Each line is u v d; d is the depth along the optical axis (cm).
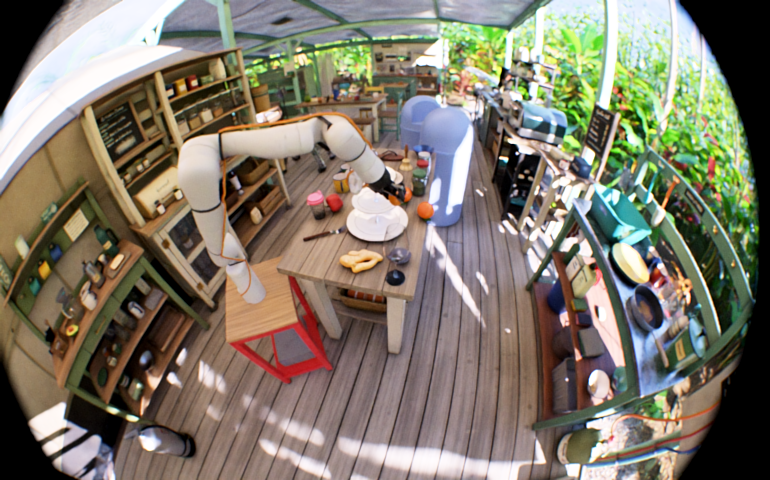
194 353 136.0
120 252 93.7
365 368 131.9
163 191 115.5
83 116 51.8
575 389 87.8
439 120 159.5
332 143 46.5
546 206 149.9
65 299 47.0
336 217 110.4
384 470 86.0
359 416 110.3
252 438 97.1
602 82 94.3
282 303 89.7
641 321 44.0
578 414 57.7
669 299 44.3
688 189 33.8
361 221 104.6
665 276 47.2
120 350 80.7
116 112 76.4
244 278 79.9
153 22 116.1
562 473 58.7
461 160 173.5
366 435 101.8
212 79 136.2
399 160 149.7
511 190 195.6
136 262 92.6
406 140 225.2
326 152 373.0
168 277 154.2
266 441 96.8
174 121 112.7
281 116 538.5
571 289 105.0
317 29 370.7
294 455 92.0
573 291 102.8
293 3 236.9
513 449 82.8
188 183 35.9
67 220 58.8
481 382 117.1
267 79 483.3
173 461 70.9
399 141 387.5
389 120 491.1
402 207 112.6
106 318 69.6
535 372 113.8
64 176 52.9
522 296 156.5
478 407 106.2
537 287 145.9
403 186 66.0
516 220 220.1
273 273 101.5
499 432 92.3
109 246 85.8
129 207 94.5
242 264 77.6
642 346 39.6
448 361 130.2
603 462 42.3
